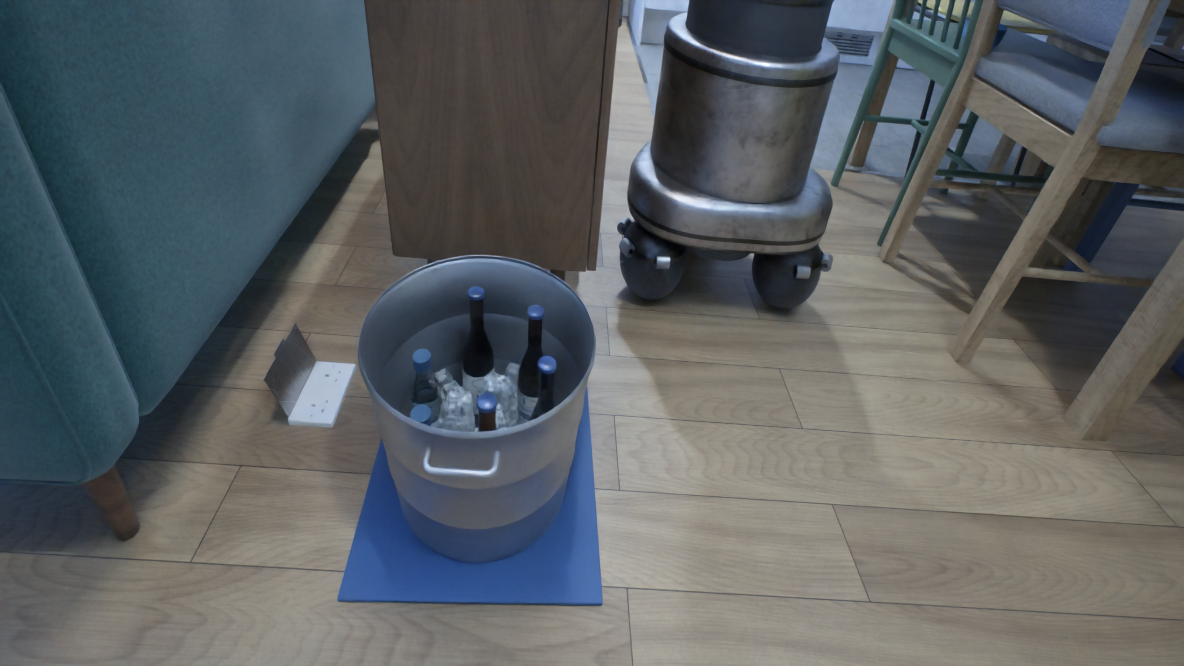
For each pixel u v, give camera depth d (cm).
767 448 108.3
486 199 100.2
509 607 82.0
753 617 84.0
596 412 111.3
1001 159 194.3
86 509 87.5
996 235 182.3
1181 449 117.7
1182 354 135.6
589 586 84.7
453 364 103.9
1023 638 85.2
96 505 79.8
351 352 117.8
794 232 122.3
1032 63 128.3
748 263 156.9
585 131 94.0
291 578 82.4
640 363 122.9
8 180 57.5
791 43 108.8
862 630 84.0
